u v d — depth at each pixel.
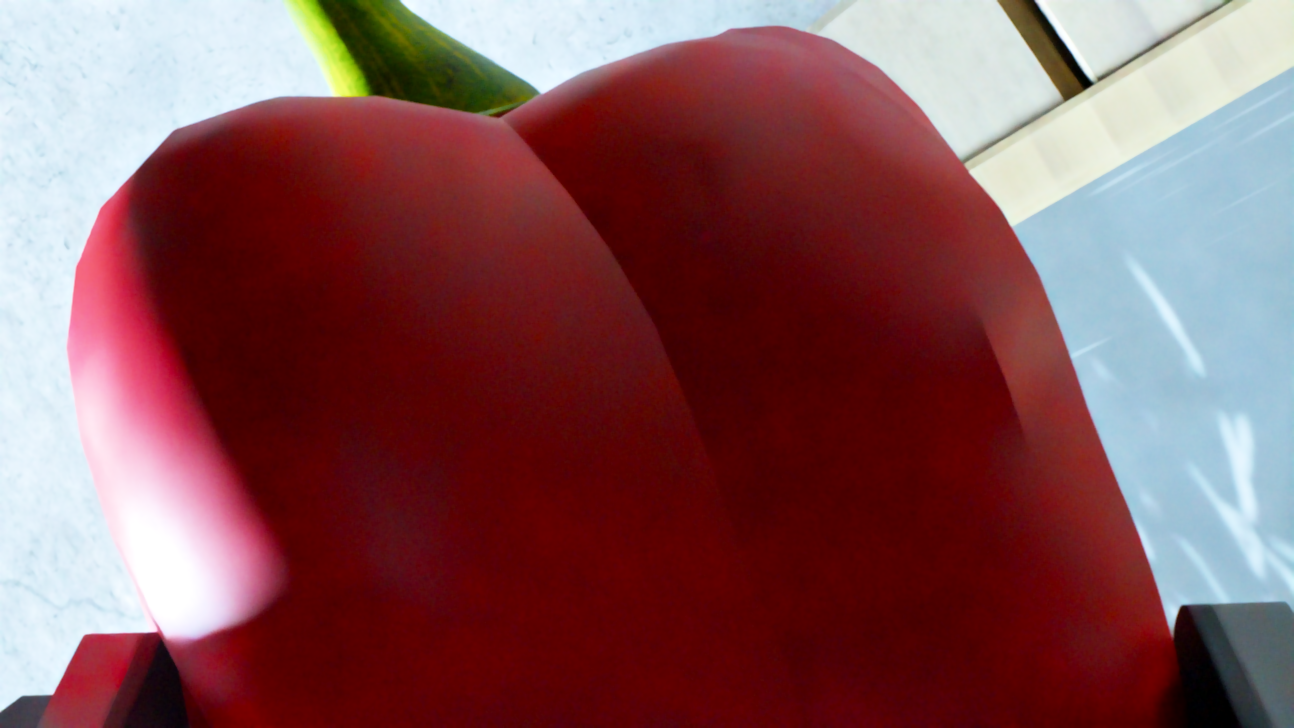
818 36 0.179
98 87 1.838
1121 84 0.442
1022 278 0.151
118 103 1.827
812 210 0.147
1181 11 0.439
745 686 0.148
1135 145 0.444
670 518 0.147
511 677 0.146
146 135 1.815
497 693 0.147
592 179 0.152
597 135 0.154
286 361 0.146
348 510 0.146
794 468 0.146
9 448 2.067
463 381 0.145
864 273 0.146
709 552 0.147
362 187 0.149
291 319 0.147
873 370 0.145
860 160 0.149
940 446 0.146
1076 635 0.149
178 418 0.150
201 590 0.153
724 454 0.147
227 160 0.153
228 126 0.155
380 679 0.148
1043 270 0.467
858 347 0.145
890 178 0.149
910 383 0.146
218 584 0.151
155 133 1.807
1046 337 0.152
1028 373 0.149
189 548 0.152
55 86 1.875
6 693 2.187
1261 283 0.436
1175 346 0.452
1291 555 0.448
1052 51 0.462
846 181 0.148
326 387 0.146
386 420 0.145
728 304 0.147
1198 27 0.429
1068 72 0.461
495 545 0.145
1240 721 0.146
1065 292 0.465
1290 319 0.434
